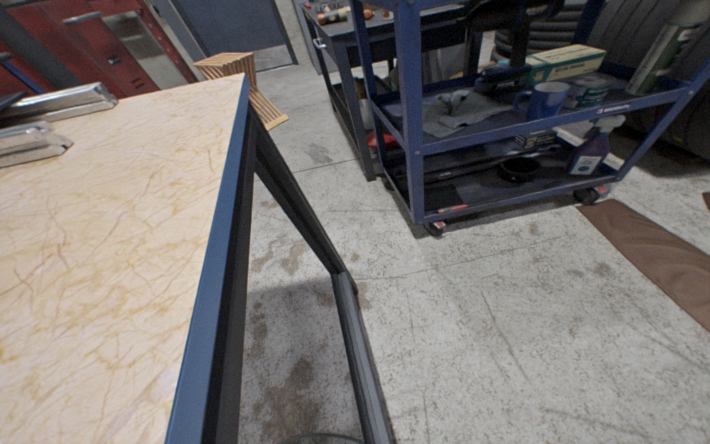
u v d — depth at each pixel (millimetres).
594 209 1081
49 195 213
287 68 3249
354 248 1142
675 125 1000
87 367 106
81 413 95
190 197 180
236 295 176
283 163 489
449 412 707
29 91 1406
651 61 720
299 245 1203
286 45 3121
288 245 1213
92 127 315
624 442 620
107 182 213
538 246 1013
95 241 162
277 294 1041
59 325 123
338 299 754
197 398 103
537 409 684
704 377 678
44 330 122
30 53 1118
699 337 738
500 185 1093
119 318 120
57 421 94
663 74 733
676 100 744
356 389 594
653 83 753
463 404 714
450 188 1118
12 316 131
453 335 839
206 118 278
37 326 124
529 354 771
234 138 246
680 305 795
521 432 658
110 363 106
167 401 93
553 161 1146
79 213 187
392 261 1066
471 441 661
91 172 230
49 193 215
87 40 1361
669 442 609
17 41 1082
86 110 351
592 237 1004
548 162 1147
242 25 2903
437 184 1157
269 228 1311
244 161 294
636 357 728
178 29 2784
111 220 175
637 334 765
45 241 170
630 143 1341
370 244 1144
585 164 1015
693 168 1164
